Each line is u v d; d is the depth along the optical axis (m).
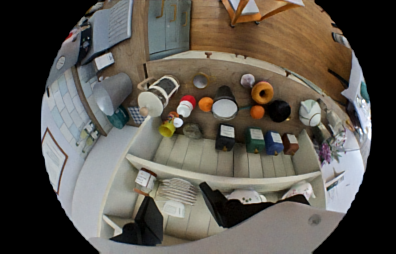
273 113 0.397
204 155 0.588
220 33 0.836
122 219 0.193
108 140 0.601
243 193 0.282
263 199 0.286
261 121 0.515
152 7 0.213
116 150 0.554
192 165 0.538
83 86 0.306
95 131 0.512
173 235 0.258
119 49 0.304
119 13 0.128
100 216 0.108
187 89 0.456
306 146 0.431
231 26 0.751
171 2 0.304
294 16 0.346
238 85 0.407
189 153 0.592
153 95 0.289
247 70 0.354
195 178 0.296
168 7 0.312
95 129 0.517
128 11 0.142
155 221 0.052
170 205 0.255
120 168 0.285
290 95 0.375
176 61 0.366
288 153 0.488
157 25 0.338
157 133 0.583
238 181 0.291
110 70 0.388
